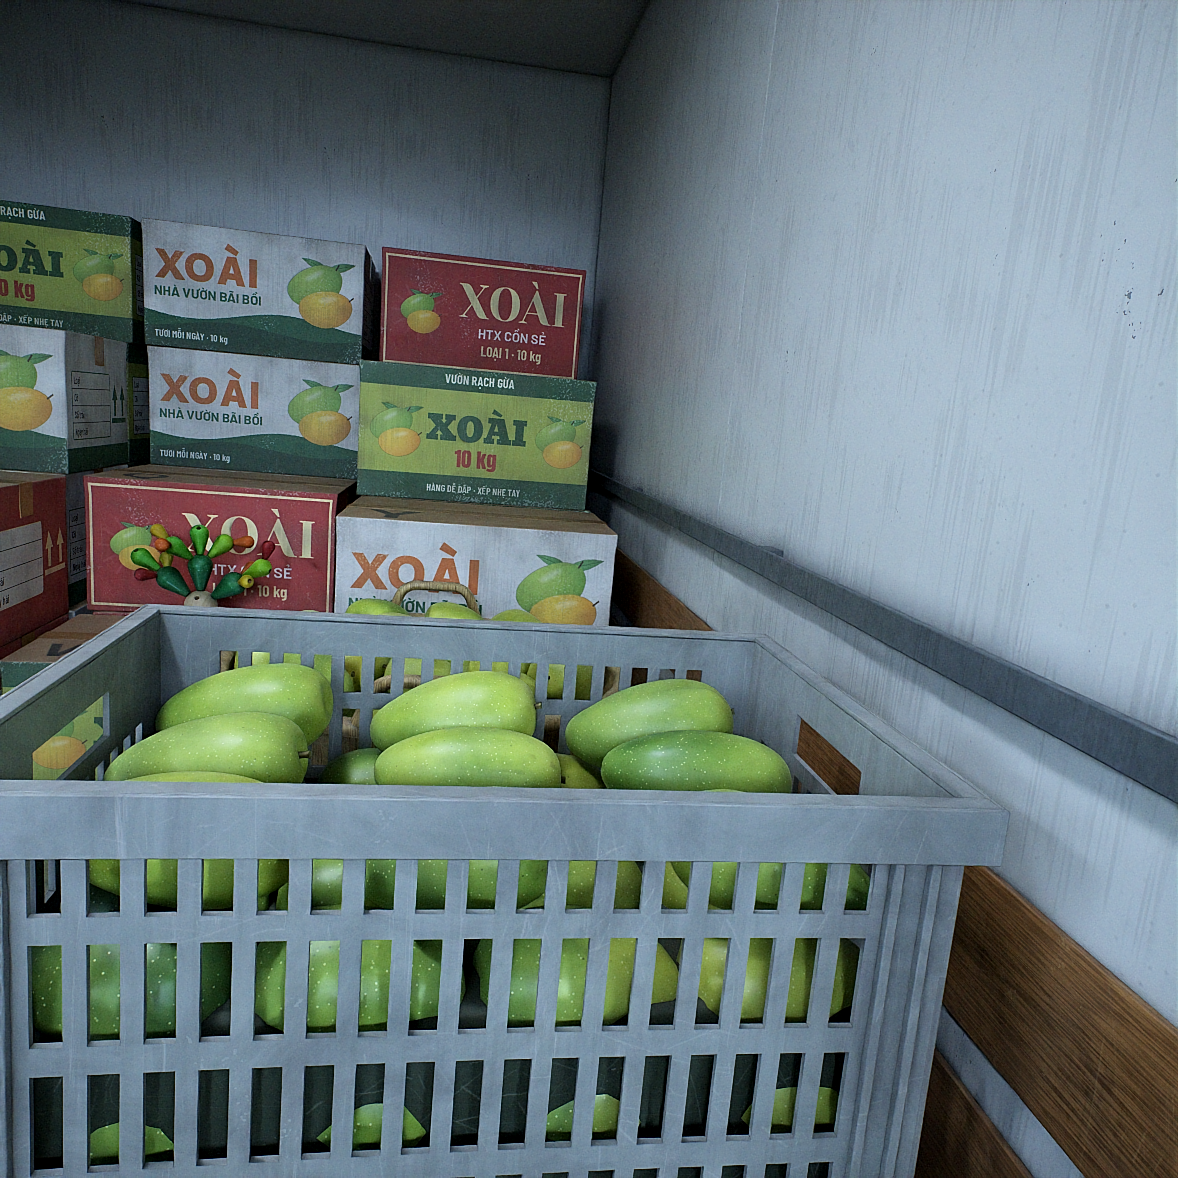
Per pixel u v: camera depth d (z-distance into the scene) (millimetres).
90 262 2089
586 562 1629
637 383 1929
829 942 467
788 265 1078
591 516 1886
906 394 780
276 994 453
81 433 1879
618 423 2124
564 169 2537
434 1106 454
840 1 975
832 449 924
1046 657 584
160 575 1724
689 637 775
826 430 941
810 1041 477
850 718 595
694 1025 469
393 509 1715
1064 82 602
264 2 2236
